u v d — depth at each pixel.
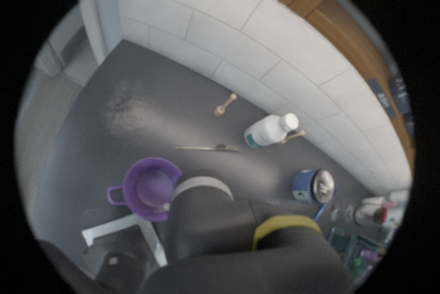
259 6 0.230
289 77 0.359
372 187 0.628
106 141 0.383
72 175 0.343
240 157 0.479
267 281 0.058
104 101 0.393
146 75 0.435
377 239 0.705
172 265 0.078
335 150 0.534
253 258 0.076
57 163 0.332
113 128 0.393
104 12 0.331
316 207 0.540
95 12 0.321
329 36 0.124
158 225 0.391
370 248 0.356
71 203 0.331
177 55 0.437
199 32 0.337
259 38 0.297
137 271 0.249
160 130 0.427
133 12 0.317
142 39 0.411
